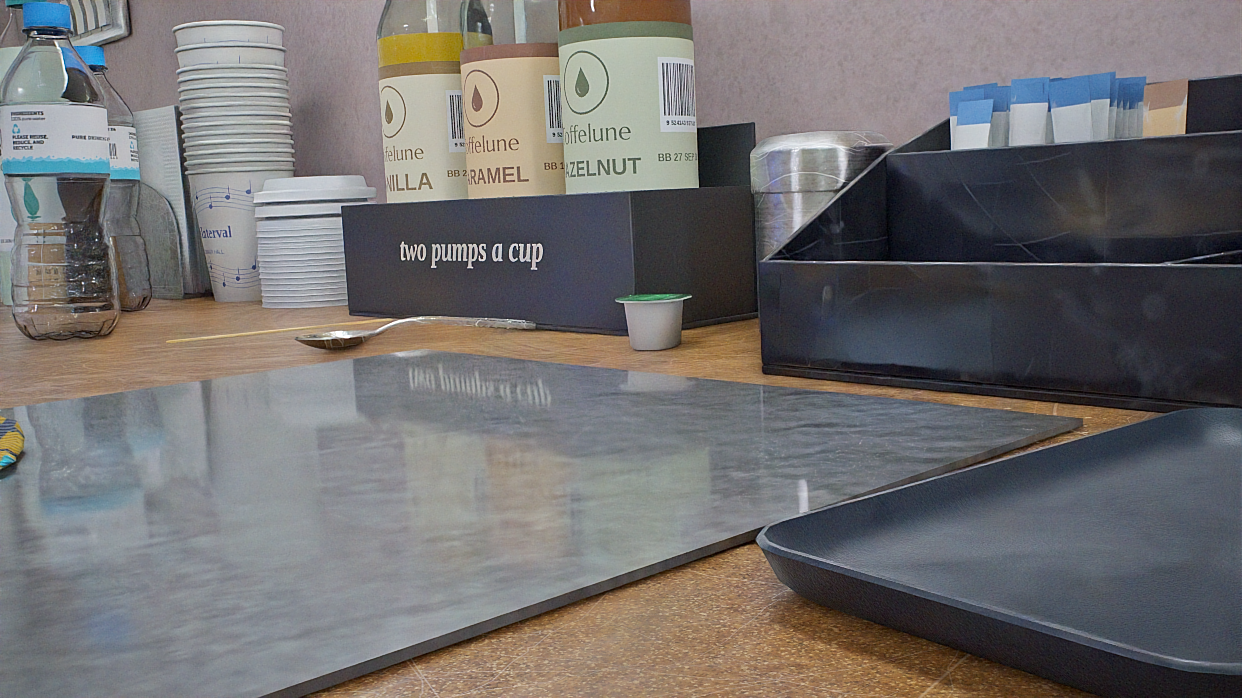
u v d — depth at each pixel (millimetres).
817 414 373
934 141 547
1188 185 430
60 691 181
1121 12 556
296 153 1123
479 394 443
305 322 792
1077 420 346
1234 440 305
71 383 547
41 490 318
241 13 1168
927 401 402
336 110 1063
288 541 258
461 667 191
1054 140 520
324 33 1062
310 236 905
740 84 725
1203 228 429
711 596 219
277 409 431
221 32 970
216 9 1205
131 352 663
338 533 262
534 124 708
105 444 379
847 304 443
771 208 569
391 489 301
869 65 658
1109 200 452
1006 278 395
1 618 216
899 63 644
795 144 556
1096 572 213
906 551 230
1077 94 492
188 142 996
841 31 668
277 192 904
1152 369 364
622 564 231
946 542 234
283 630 203
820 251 494
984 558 223
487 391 449
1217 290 347
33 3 722
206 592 226
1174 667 153
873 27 653
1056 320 384
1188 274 353
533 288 678
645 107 641
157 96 1331
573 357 555
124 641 201
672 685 180
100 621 212
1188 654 175
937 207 505
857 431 345
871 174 515
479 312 718
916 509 245
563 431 365
